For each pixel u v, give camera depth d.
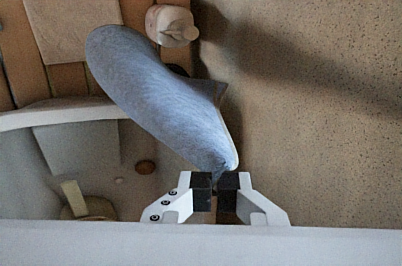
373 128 0.291
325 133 0.354
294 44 0.379
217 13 0.571
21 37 0.568
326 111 0.346
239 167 0.595
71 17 0.569
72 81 0.632
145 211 0.127
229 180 0.148
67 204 0.740
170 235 0.105
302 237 0.103
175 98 0.230
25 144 0.651
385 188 0.290
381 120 0.281
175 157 0.650
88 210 0.694
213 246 0.100
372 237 0.103
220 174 0.151
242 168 0.583
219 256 0.097
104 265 0.094
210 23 0.609
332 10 0.314
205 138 0.179
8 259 0.097
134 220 0.841
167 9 0.518
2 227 0.110
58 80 0.623
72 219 0.668
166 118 0.205
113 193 0.777
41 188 0.712
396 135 0.270
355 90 0.303
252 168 0.543
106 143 0.645
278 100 0.432
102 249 0.100
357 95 0.302
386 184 0.288
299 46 0.371
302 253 0.097
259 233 0.106
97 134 0.612
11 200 0.678
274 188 0.483
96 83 0.648
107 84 0.290
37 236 0.106
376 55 0.275
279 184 0.467
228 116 0.603
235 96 0.559
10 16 0.547
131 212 0.824
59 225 0.111
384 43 0.266
